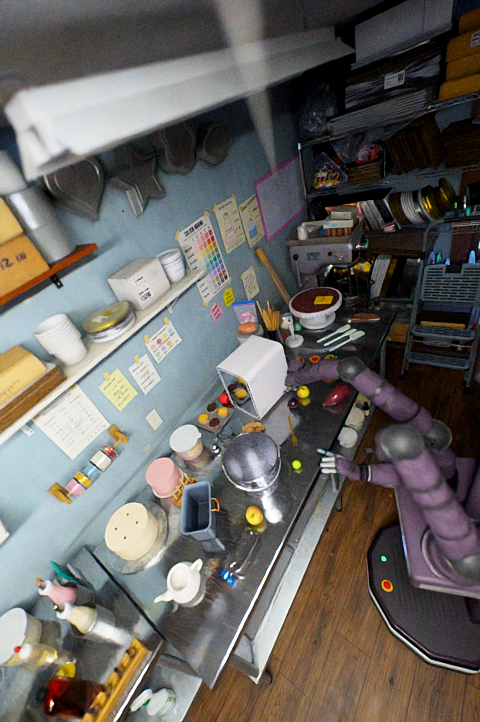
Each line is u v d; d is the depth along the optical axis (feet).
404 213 7.027
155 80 1.974
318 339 6.749
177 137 4.614
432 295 7.329
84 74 2.546
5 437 3.034
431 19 5.115
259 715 4.895
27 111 1.510
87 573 4.428
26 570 4.232
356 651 5.089
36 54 1.827
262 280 7.382
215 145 5.222
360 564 5.950
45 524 4.320
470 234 7.880
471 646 4.204
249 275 6.927
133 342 4.886
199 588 3.831
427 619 4.529
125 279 3.989
